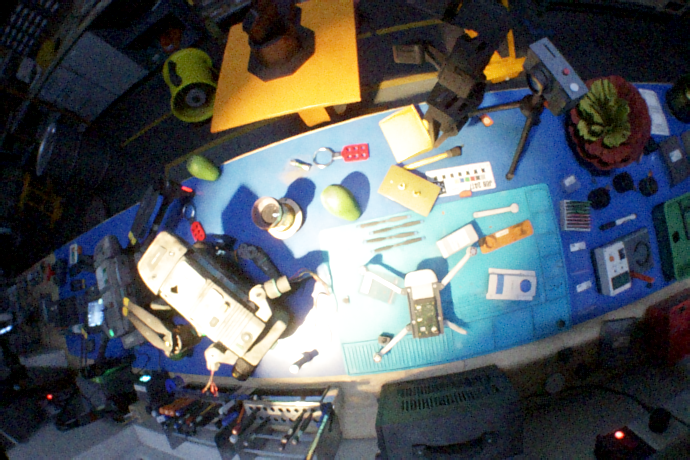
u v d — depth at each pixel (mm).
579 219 416
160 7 1262
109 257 498
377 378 520
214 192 632
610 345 396
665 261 371
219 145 1545
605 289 400
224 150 1532
